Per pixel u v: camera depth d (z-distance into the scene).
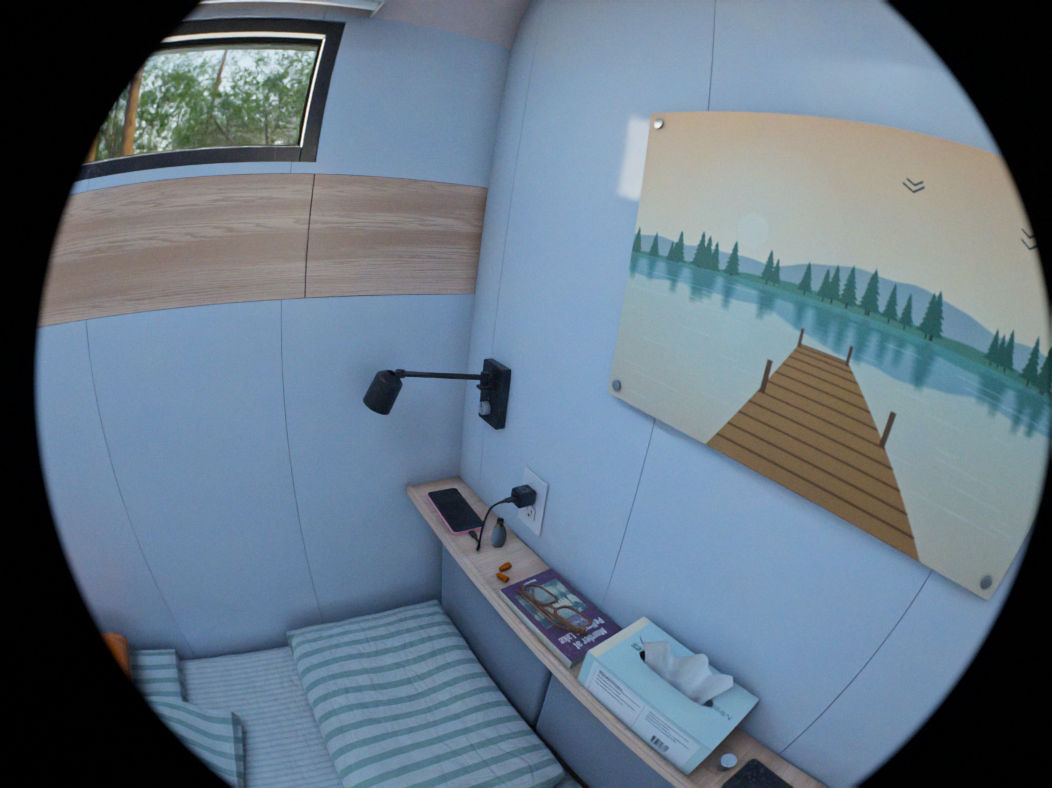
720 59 0.426
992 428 0.237
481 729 0.696
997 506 0.227
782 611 0.438
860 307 0.343
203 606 0.731
